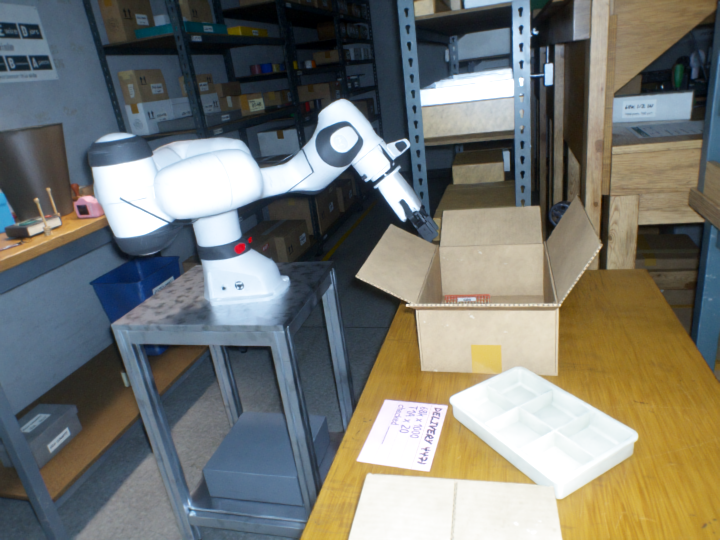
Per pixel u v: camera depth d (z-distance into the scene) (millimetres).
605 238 1381
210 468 1444
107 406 1904
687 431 676
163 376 2058
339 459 709
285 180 1100
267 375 2348
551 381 814
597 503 589
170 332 1201
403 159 5915
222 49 3403
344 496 646
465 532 447
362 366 2319
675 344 867
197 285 1413
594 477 617
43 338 2094
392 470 677
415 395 824
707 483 596
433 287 1017
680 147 1222
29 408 1959
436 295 1056
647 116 1552
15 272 1390
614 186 1291
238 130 3613
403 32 1275
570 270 808
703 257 1163
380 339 2529
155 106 2585
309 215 3879
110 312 2173
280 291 1281
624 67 1401
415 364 909
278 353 1147
